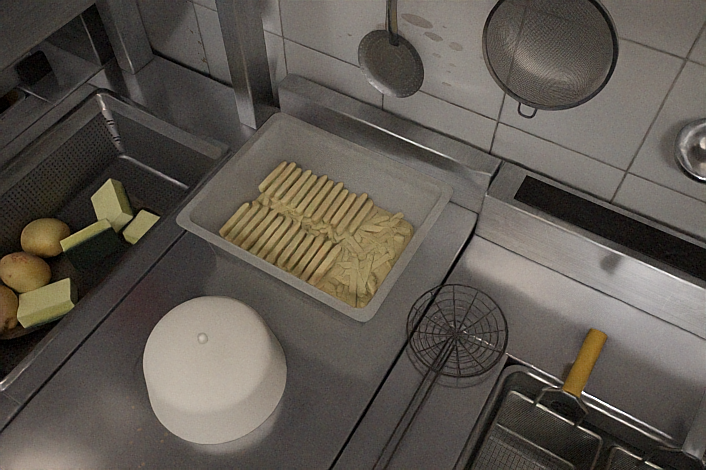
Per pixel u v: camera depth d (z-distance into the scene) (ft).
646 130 2.808
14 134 3.758
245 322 2.661
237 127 3.774
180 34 4.152
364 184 3.510
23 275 3.489
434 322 2.984
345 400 2.793
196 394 2.492
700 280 2.752
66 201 4.021
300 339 2.966
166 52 4.393
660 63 2.551
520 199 3.004
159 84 4.001
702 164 2.622
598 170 3.116
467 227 3.333
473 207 3.360
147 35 4.366
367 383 2.837
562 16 2.597
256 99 3.603
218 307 2.698
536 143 3.202
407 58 3.111
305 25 3.473
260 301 3.086
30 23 2.102
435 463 2.633
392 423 2.732
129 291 3.143
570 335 2.966
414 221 3.359
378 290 2.798
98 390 2.829
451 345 2.942
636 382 2.829
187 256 3.242
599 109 2.859
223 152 3.645
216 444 2.686
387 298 3.089
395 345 2.944
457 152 3.200
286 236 3.136
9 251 3.787
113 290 3.130
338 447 2.674
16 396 2.817
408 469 2.620
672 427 2.711
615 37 2.348
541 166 3.297
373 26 3.218
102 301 3.094
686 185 2.905
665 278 2.797
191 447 2.679
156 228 3.335
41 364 2.905
